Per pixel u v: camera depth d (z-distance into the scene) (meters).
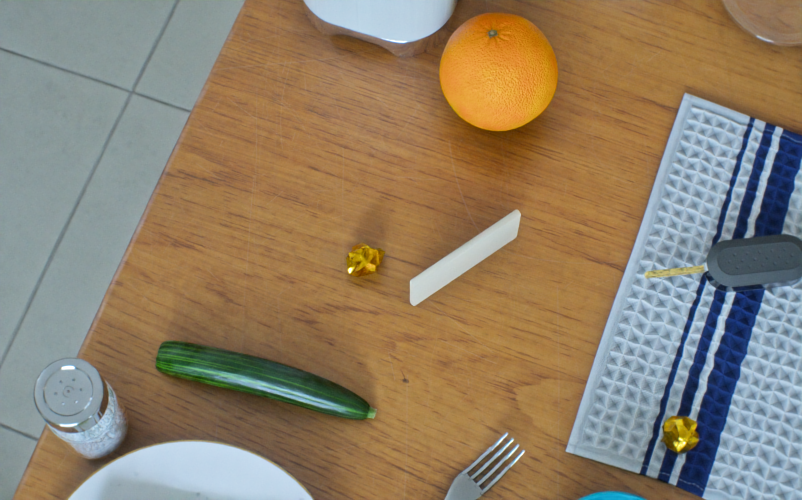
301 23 0.993
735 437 0.879
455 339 0.908
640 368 0.897
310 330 0.911
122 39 1.849
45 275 1.730
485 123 0.924
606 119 0.964
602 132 0.960
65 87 1.824
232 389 0.884
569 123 0.963
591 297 0.918
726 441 0.879
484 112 0.914
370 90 0.973
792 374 0.894
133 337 0.911
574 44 0.985
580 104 0.968
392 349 0.906
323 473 0.877
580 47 0.984
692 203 0.937
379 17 0.934
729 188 0.941
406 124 0.964
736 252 0.907
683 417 0.868
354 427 0.888
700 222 0.932
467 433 0.886
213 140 0.961
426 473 0.877
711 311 0.910
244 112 0.968
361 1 0.923
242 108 0.969
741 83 0.973
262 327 0.912
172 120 1.805
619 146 0.956
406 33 0.948
